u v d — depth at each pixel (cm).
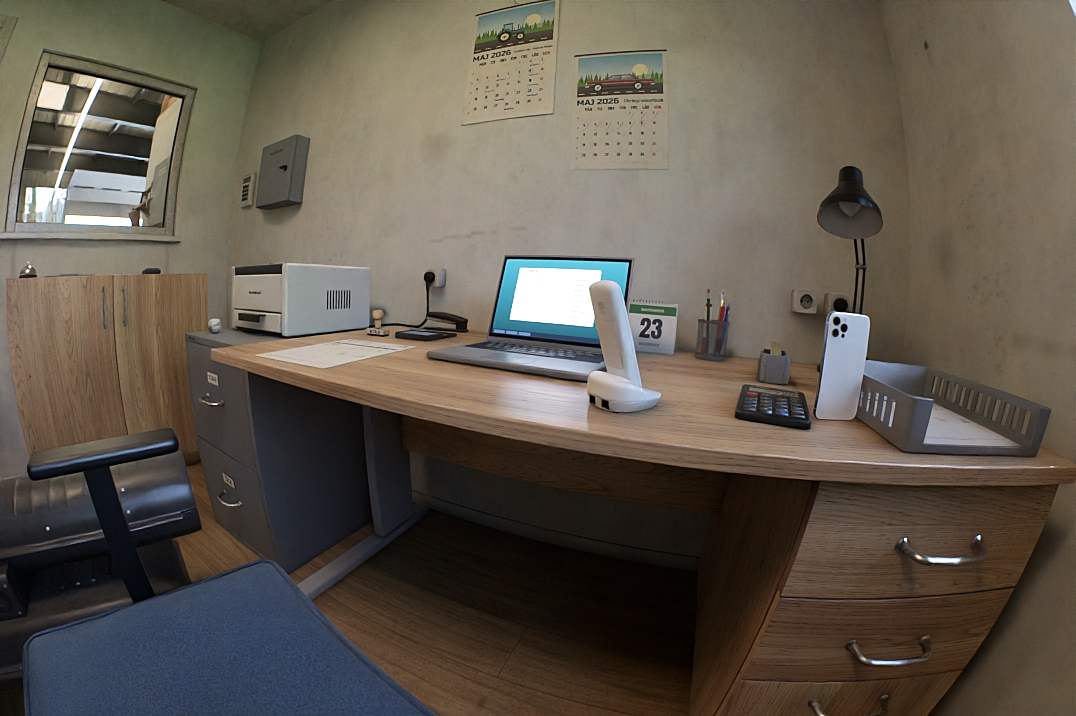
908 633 29.7
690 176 102.4
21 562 24.8
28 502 30.3
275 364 59.7
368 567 104.8
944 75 51.2
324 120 147.9
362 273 125.9
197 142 149.4
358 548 108.1
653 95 102.3
